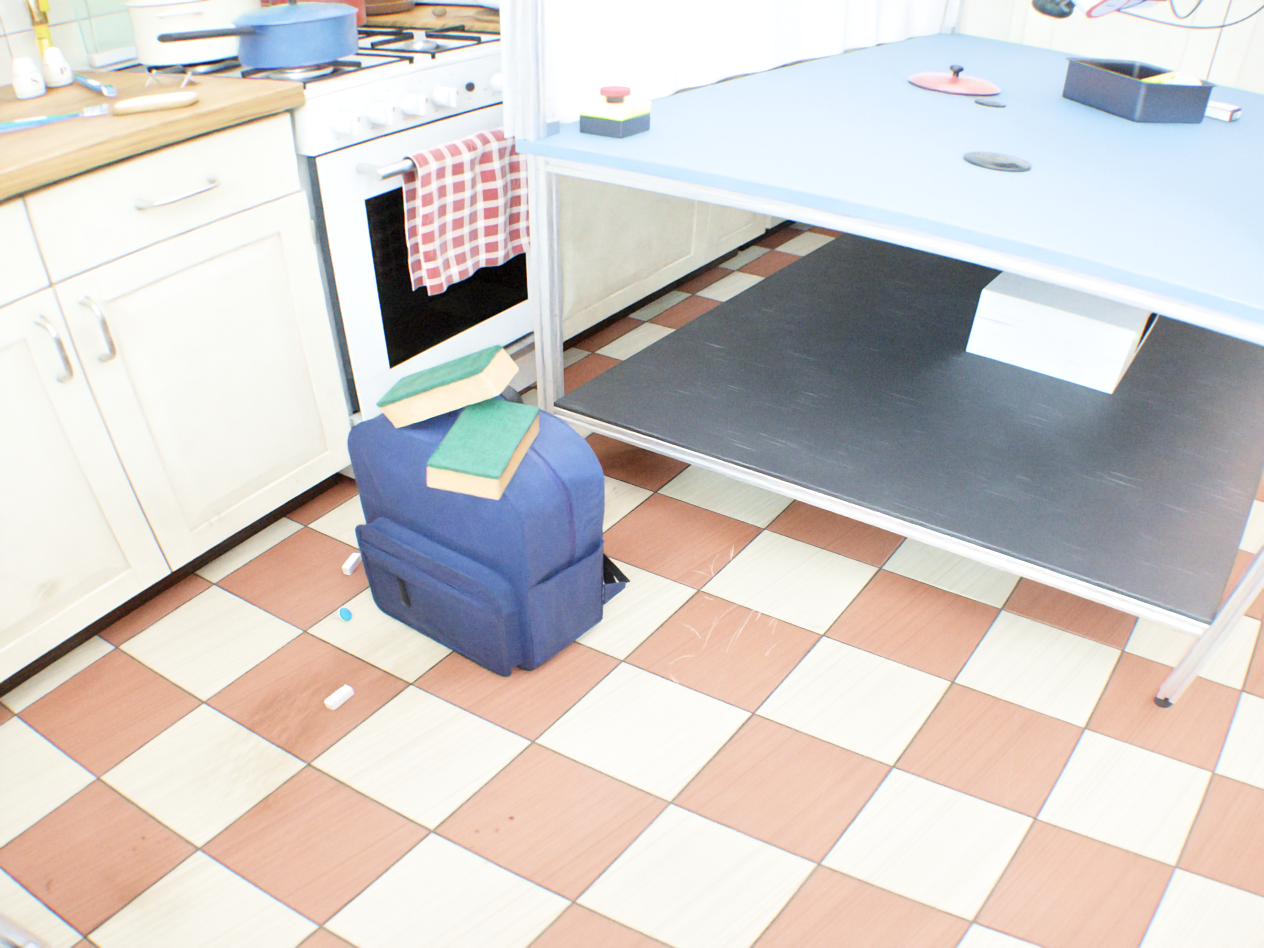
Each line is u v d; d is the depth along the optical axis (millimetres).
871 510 1445
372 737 1334
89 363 1178
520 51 1218
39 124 1081
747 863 1175
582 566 1357
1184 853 1154
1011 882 1137
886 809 1242
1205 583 1298
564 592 1360
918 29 2244
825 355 1806
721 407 1651
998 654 1476
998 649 1485
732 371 1750
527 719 1370
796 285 2056
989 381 1744
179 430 1359
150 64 1363
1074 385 1743
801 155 1279
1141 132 1546
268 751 1304
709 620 1537
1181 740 1320
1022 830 1205
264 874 1137
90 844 1150
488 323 1793
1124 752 1307
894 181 1200
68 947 1018
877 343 1850
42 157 959
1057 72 1975
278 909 1095
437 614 1413
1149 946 1040
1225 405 1706
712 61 1613
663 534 1708
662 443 1586
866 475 1500
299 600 1558
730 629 1521
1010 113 1575
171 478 1392
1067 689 1413
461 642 1430
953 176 1233
